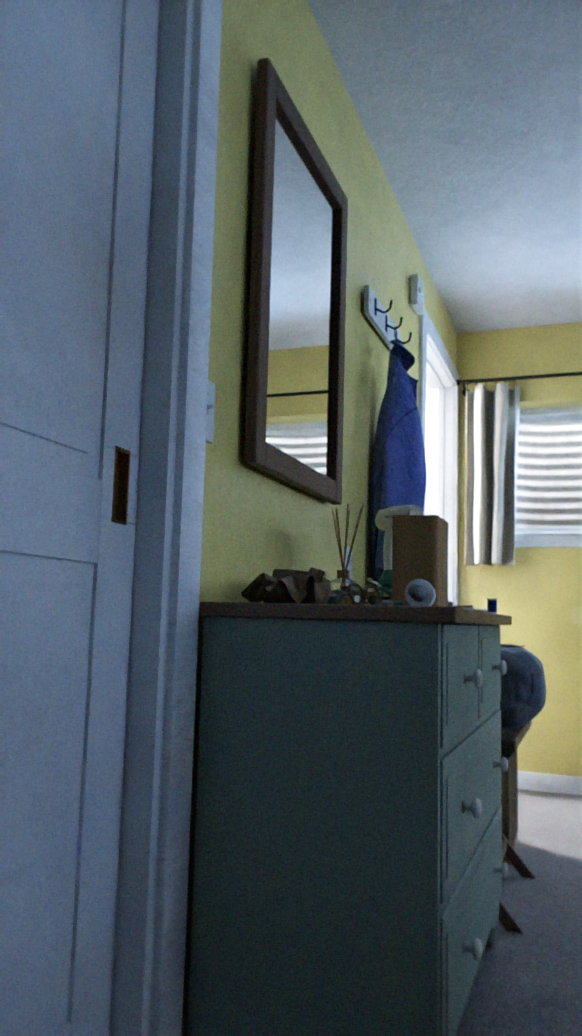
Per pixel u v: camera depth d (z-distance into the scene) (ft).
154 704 4.437
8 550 3.588
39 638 3.795
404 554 5.809
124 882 4.373
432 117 8.564
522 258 11.765
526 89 8.090
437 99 8.272
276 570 5.596
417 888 4.258
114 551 4.383
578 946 6.972
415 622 4.423
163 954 4.352
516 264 11.964
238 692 4.716
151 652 4.480
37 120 3.845
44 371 3.859
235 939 4.551
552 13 7.098
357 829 4.397
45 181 3.893
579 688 13.446
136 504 4.603
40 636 3.803
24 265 3.736
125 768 4.450
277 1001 4.434
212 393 5.100
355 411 8.307
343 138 8.024
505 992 6.057
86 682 4.166
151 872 4.356
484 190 9.962
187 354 4.716
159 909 4.372
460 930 4.748
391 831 4.336
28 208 3.771
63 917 3.967
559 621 13.670
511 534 13.898
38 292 3.827
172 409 4.644
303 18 6.926
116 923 4.360
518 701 7.918
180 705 4.564
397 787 4.352
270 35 6.192
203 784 4.722
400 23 7.252
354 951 4.328
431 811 4.279
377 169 9.322
